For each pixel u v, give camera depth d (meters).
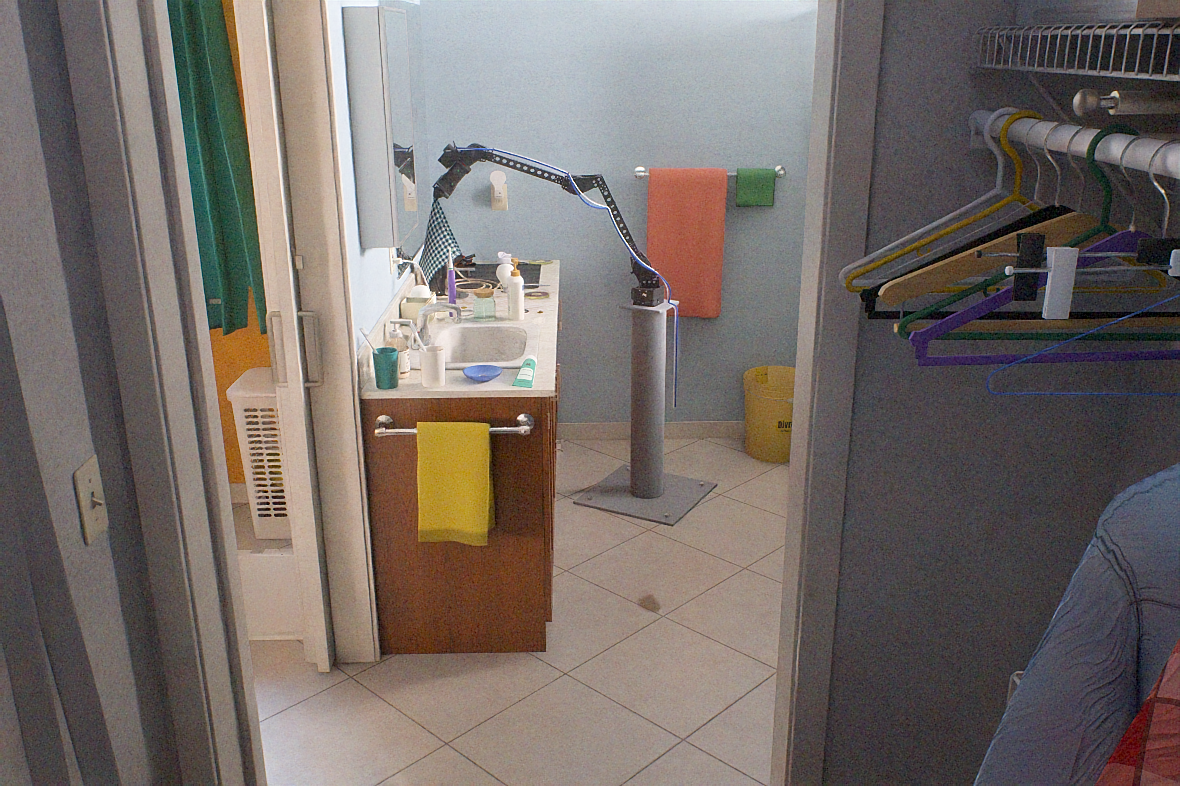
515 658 3.198
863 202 1.488
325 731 2.865
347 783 2.664
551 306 3.851
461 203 4.579
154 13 1.507
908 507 1.661
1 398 1.157
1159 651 0.704
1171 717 0.592
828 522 1.651
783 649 1.824
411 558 3.116
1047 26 1.223
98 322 1.534
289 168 2.697
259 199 2.728
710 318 4.770
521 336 3.498
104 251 1.490
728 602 3.508
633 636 3.312
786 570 1.790
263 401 3.750
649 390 4.120
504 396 2.942
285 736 2.845
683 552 3.852
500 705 2.973
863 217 1.495
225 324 3.949
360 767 2.722
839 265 1.517
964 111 1.463
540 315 3.730
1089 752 0.713
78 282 1.474
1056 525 1.676
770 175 4.472
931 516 1.667
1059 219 1.176
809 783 1.815
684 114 4.474
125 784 1.608
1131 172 1.495
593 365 4.833
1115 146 1.070
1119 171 1.494
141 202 1.496
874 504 1.658
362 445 2.959
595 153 4.520
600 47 4.379
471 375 3.051
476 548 3.109
